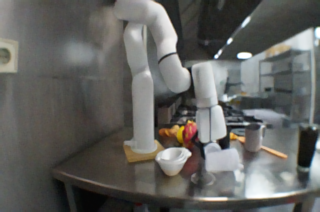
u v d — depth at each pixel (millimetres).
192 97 530
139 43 617
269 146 641
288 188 323
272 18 2906
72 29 591
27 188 362
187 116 1514
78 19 623
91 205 711
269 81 3665
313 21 2447
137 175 481
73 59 617
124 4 499
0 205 255
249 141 606
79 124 669
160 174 488
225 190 378
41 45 437
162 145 760
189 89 531
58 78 534
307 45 2000
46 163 460
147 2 461
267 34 3961
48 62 477
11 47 292
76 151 638
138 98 622
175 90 478
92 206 719
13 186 312
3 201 268
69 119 601
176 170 460
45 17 436
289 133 790
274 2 2262
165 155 517
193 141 515
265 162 497
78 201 508
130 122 1172
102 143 773
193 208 362
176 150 523
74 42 614
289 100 2718
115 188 407
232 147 685
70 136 604
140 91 615
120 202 740
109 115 963
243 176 433
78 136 658
